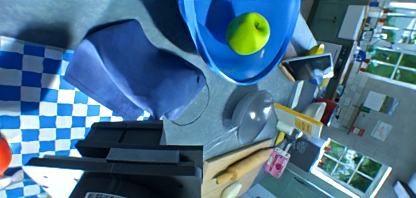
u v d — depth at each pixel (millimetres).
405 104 2255
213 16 339
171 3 278
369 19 2615
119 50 207
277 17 353
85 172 77
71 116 233
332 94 2540
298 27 656
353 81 2784
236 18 284
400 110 2294
